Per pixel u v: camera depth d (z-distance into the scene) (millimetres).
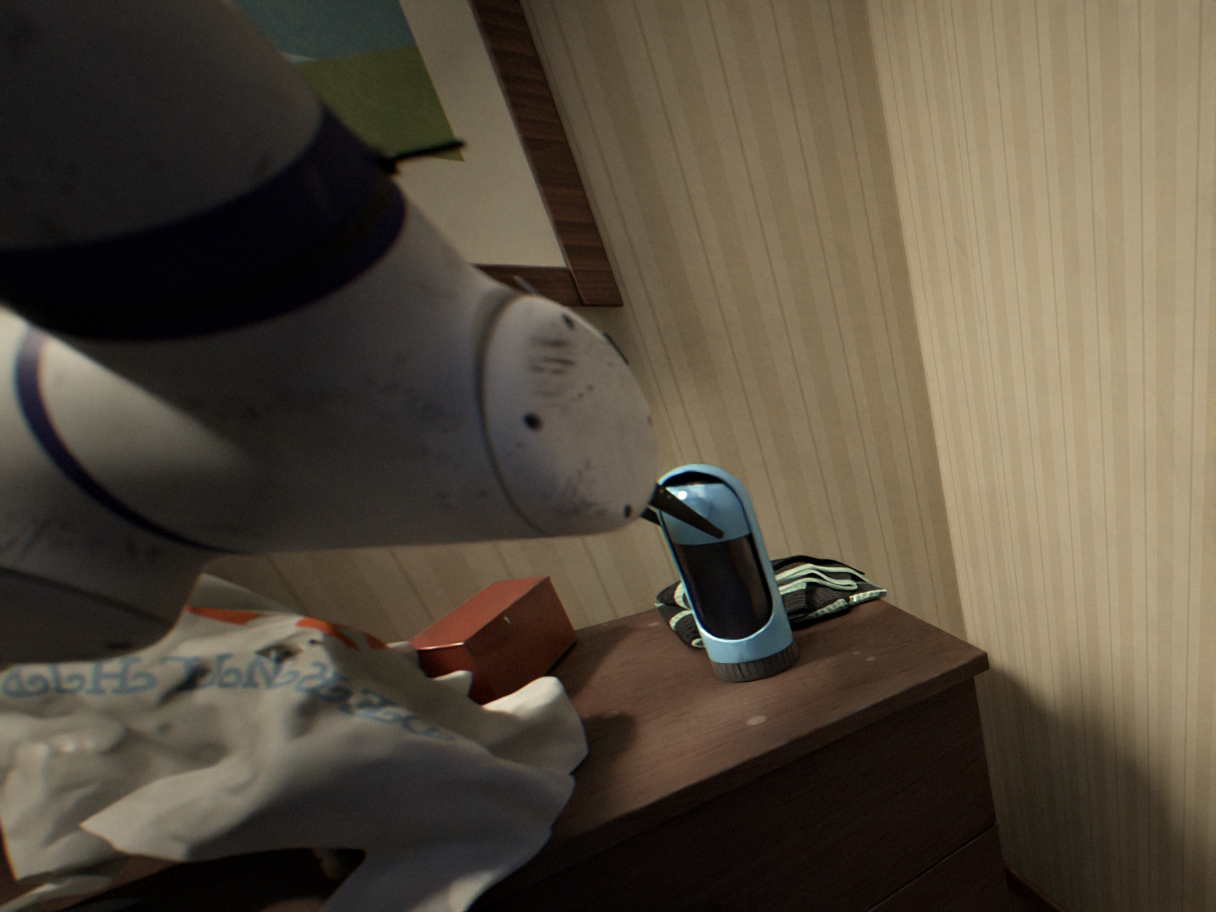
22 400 207
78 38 141
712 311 713
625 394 297
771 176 719
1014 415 828
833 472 865
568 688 587
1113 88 579
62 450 212
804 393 809
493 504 249
